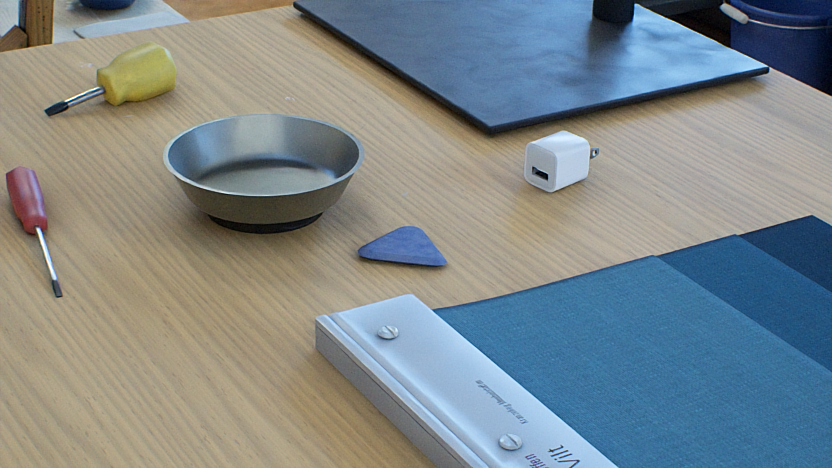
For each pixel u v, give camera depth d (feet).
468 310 2.689
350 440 2.371
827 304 2.764
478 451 2.258
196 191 2.901
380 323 2.574
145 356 2.567
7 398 2.447
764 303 2.761
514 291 2.793
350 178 2.983
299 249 2.912
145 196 3.092
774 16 10.623
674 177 3.238
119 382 2.496
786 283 2.828
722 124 3.493
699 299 2.758
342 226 3.000
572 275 2.852
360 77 3.684
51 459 2.307
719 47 3.834
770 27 10.699
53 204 3.050
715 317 2.703
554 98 3.514
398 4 4.052
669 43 3.849
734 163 3.308
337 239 2.952
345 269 2.848
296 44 3.866
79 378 2.503
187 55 3.780
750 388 2.505
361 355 2.477
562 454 2.259
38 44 5.627
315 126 3.153
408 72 3.630
